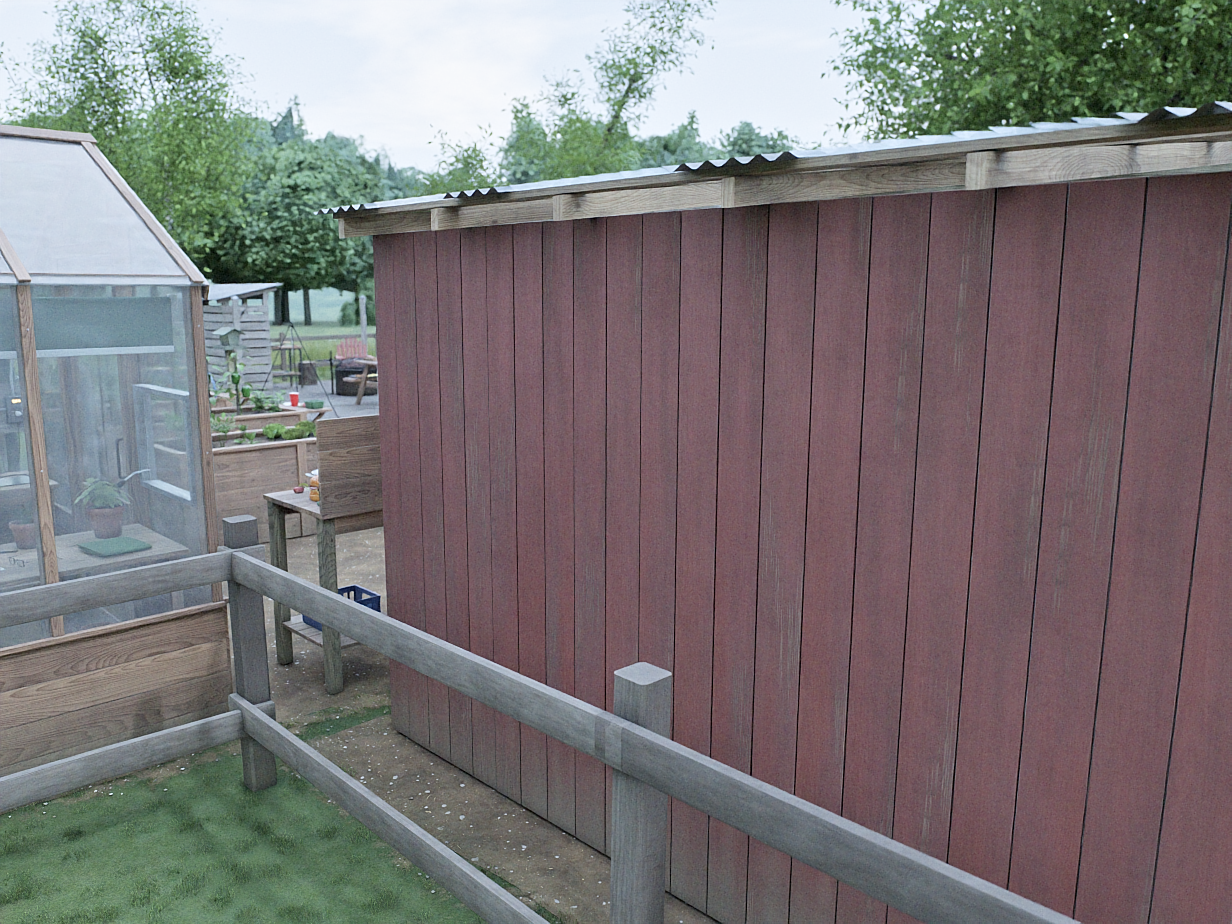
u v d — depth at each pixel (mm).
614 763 1986
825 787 2452
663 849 2079
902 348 2154
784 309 2368
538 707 2152
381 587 6008
